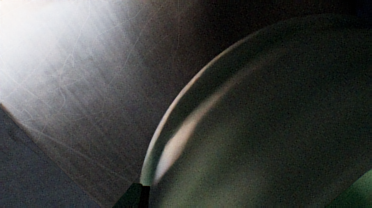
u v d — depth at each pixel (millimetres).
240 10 159
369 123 63
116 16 153
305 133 70
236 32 166
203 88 102
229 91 92
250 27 165
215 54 172
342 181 59
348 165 60
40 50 157
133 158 208
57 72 166
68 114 181
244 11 159
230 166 79
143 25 157
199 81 104
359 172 59
